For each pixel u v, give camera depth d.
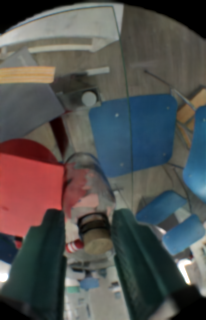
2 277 1.004
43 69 0.167
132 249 0.054
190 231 1.041
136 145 0.684
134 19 0.554
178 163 1.475
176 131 1.199
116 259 0.073
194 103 0.961
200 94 0.907
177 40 0.653
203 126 0.445
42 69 0.166
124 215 0.082
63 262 0.068
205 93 0.901
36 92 0.208
